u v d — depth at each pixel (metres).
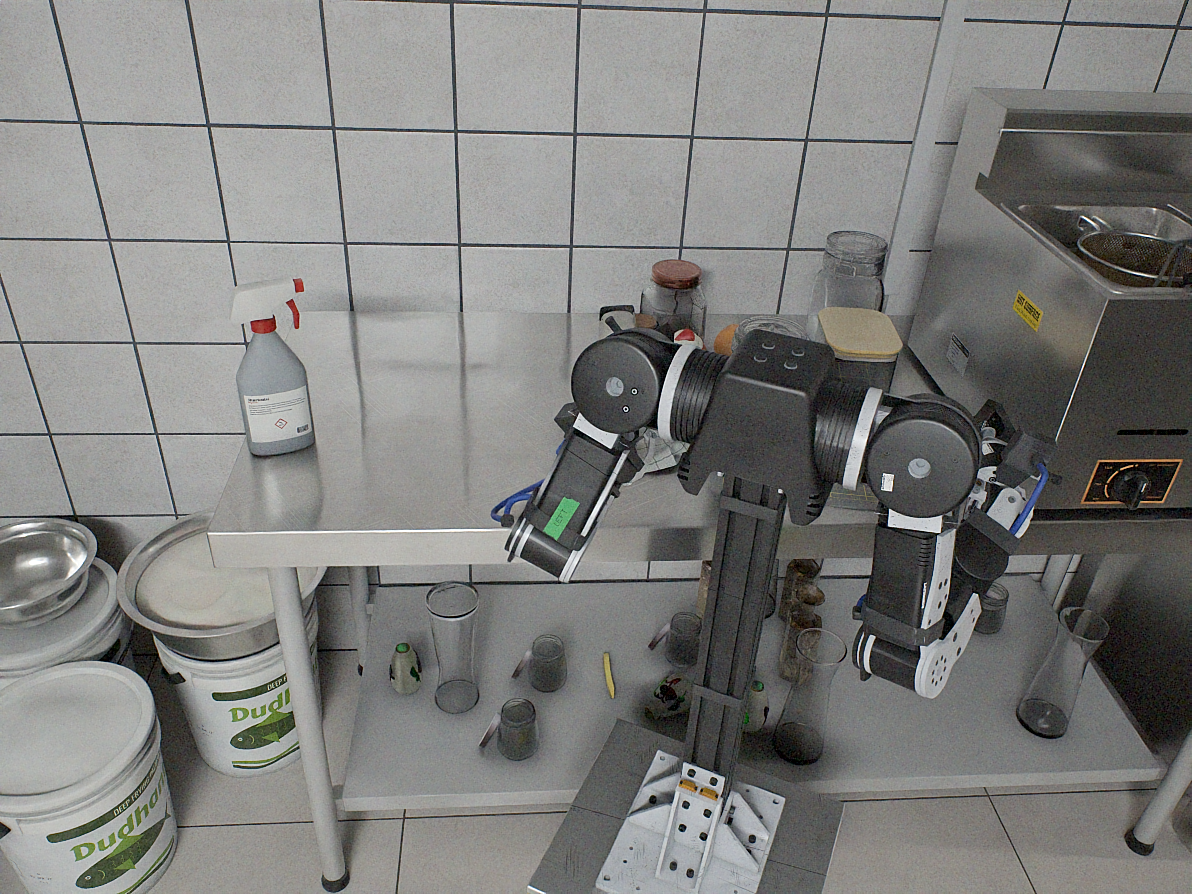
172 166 1.619
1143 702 2.074
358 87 1.573
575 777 1.729
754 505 1.004
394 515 1.276
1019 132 1.413
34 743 1.591
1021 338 1.353
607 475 1.032
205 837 1.844
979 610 1.013
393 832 1.871
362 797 1.675
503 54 1.562
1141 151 1.476
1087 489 1.321
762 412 0.918
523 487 1.341
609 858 1.315
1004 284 1.399
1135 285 1.259
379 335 1.700
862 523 1.308
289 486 1.318
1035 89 1.499
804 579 2.001
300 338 1.678
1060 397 1.258
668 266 1.653
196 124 1.587
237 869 1.793
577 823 1.369
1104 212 1.445
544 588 2.143
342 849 1.741
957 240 1.544
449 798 1.691
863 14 1.572
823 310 1.558
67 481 1.947
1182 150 1.480
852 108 1.653
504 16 1.531
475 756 1.757
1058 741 1.847
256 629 1.719
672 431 0.984
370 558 1.272
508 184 1.680
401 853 1.837
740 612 1.087
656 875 1.291
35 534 1.892
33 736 1.602
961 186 1.530
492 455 1.403
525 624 2.046
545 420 1.490
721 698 1.164
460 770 1.730
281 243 1.709
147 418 1.881
